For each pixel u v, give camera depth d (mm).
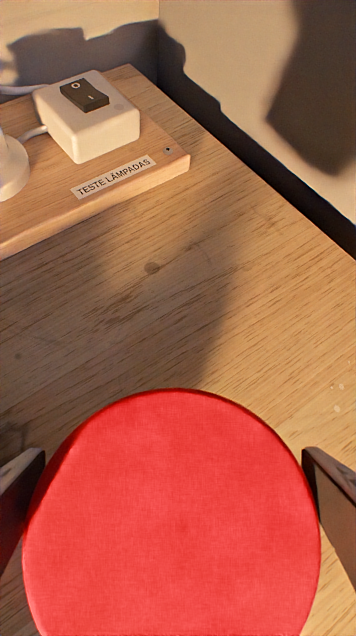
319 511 127
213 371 325
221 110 486
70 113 385
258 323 347
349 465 296
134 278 362
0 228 357
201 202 408
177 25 476
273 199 415
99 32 474
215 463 126
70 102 393
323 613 254
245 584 119
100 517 120
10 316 338
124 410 128
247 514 124
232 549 121
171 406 129
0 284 352
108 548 118
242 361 330
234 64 439
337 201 419
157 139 420
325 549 270
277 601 118
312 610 254
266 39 395
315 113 392
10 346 326
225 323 345
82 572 116
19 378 314
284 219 403
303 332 345
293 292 363
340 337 345
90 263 367
